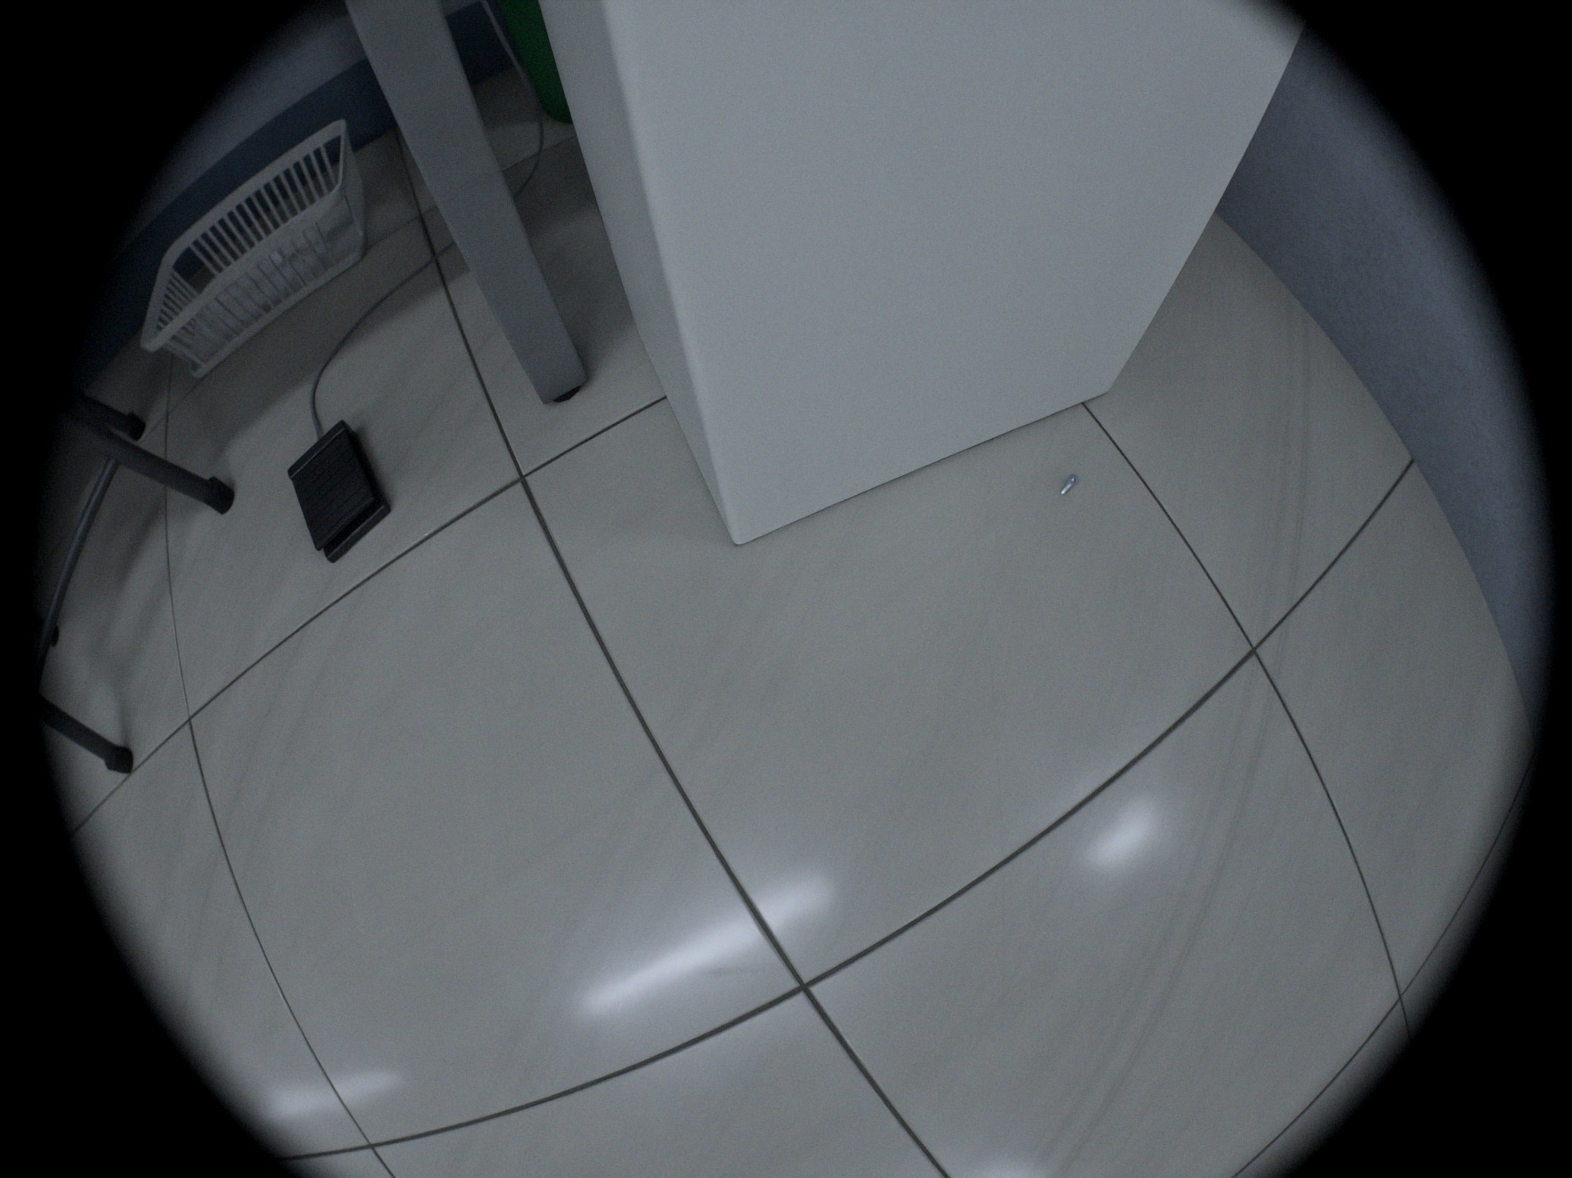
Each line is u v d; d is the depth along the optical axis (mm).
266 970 369
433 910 397
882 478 471
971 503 483
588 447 501
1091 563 469
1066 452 496
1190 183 272
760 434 350
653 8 123
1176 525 479
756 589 465
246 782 419
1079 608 459
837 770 429
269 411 528
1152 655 447
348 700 442
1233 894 391
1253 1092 333
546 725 438
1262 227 549
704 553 473
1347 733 422
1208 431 504
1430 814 391
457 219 311
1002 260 290
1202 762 423
